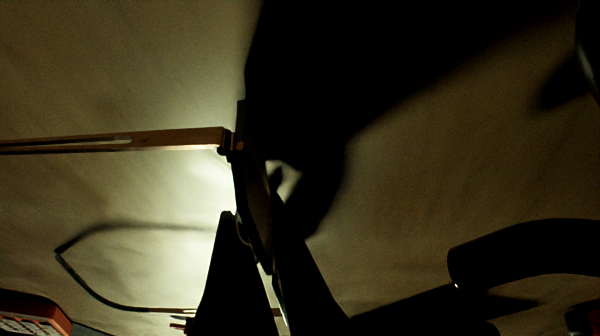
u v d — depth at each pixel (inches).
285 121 3.75
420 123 3.70
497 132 3.76
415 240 6.10
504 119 3.59
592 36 2.05
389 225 5.64
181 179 4.74
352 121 3.72
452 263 3.89
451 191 4.77
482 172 4.39
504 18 2.66
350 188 4.77
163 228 6.05
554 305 10.08
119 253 7.23
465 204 5.05
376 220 5.51
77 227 6.26
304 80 3.29
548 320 11.91
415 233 5.87
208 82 3.34
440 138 3.89
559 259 3.17
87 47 3.01
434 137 3.88
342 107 3.56
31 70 3.23
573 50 2.85
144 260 7.48
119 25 2.83
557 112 3.47
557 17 2.61
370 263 7.04
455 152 4.08
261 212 2.98
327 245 6.35
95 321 14.75
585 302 9.85
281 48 3.01
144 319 13.24
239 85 3.37
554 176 4.41
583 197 4.83
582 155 4.03
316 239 6.15
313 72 3.21
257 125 3.82
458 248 3.97
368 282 8.06
